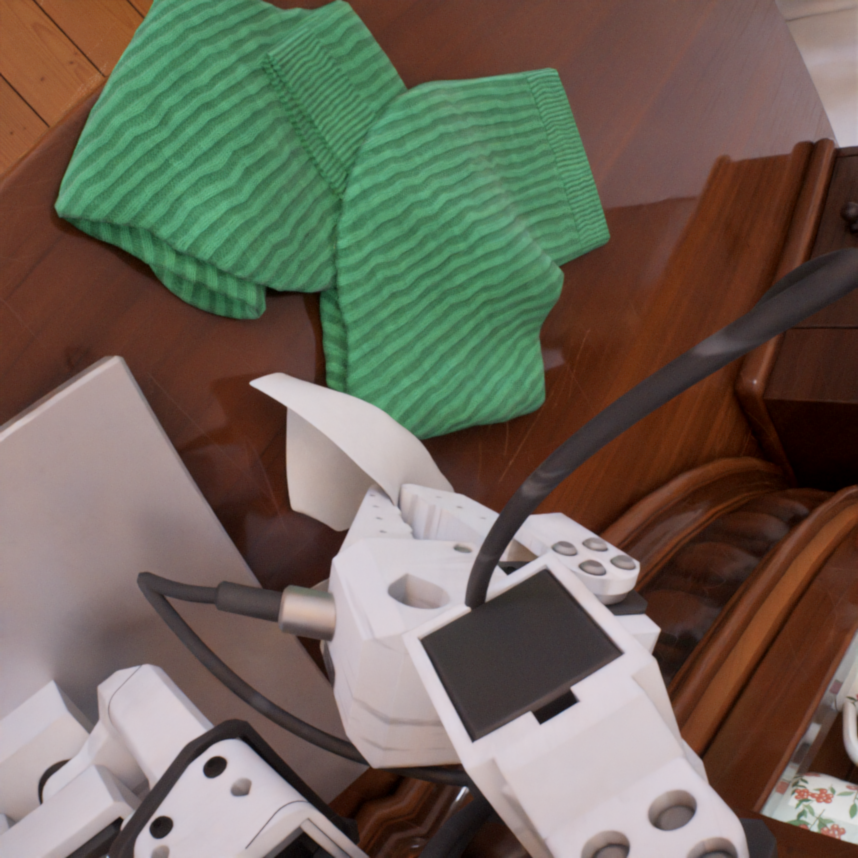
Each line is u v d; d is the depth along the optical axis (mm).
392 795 269
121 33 1120
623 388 358
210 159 198
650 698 94
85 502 181
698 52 408
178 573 200
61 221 189
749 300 448
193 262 204
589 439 87
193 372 220
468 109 275
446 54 276
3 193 176
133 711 146
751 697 242
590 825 79
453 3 277
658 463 382
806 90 536
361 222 236
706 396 413
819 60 1213
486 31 290
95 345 199
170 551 198
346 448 209
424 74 270
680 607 297
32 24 1006
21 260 182
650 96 370
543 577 119
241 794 110
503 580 123
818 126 550
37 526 172
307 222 228
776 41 497
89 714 181
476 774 89
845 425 388
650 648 143
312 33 218
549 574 120
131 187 186
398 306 252
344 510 254
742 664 254
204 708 205
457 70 280
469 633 114
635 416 82
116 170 183
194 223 197
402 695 126
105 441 185
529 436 315
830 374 393
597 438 87
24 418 170
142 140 186
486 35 290
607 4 345
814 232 478
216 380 225
